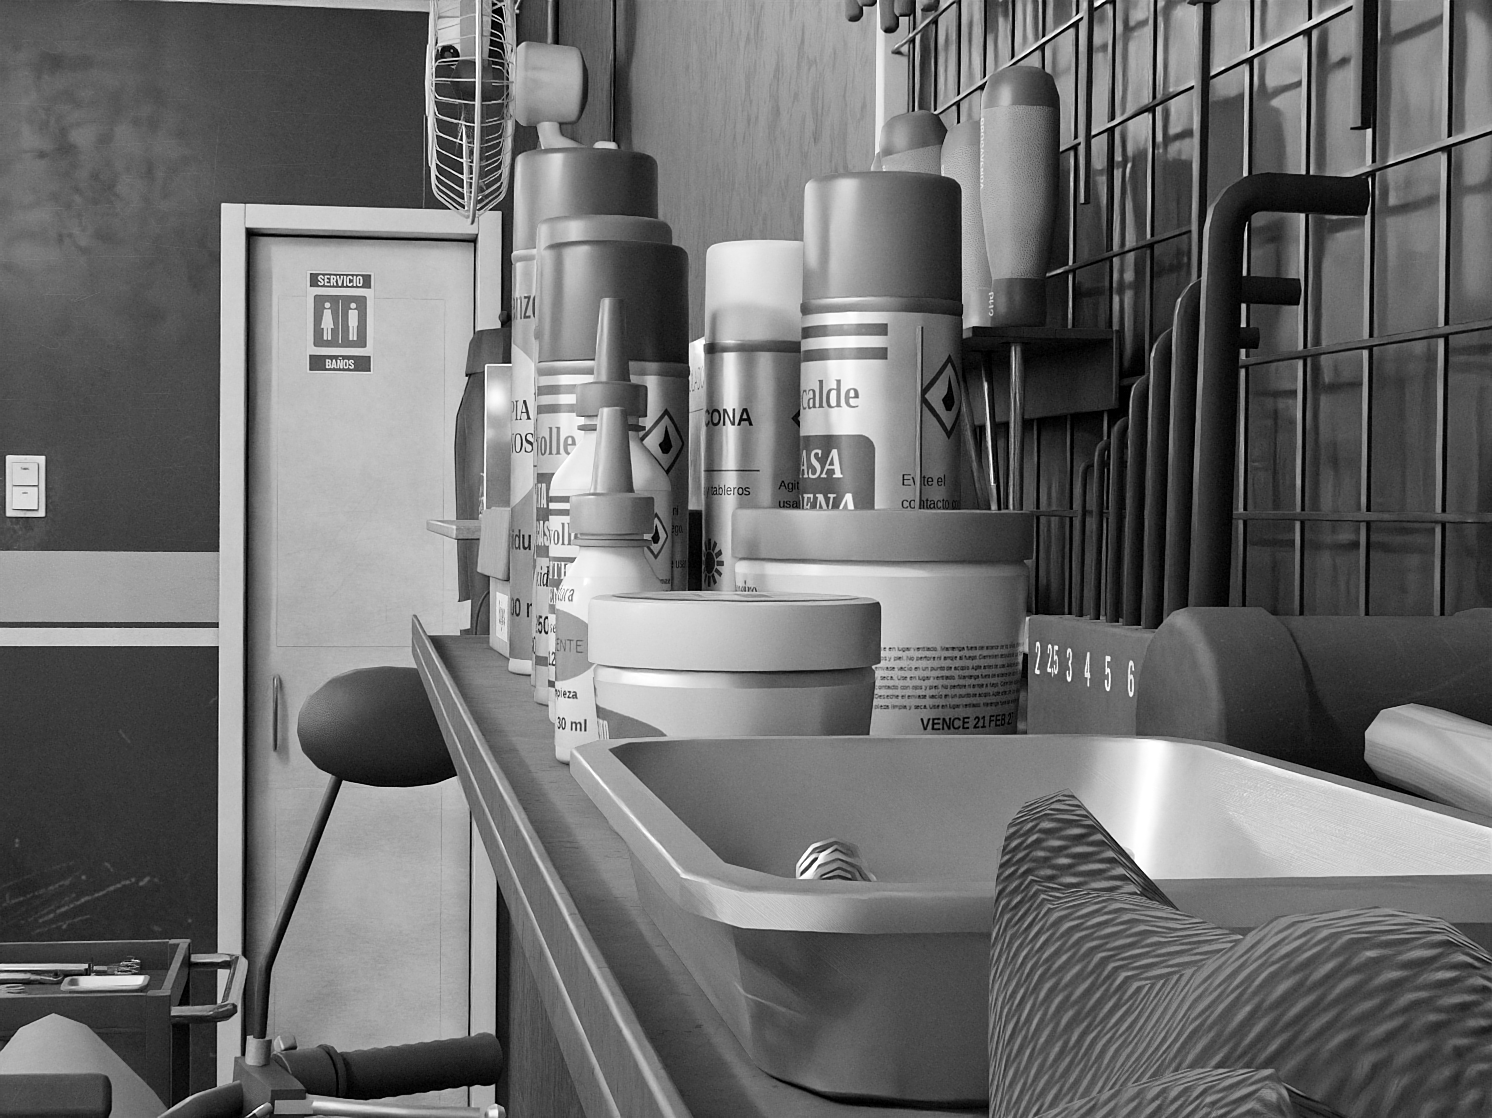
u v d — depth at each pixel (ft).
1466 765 1.601
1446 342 2.173
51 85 15.229
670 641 1.778
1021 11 3.721
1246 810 1.476
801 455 2.899
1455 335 2.245
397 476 15.950
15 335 15.229
